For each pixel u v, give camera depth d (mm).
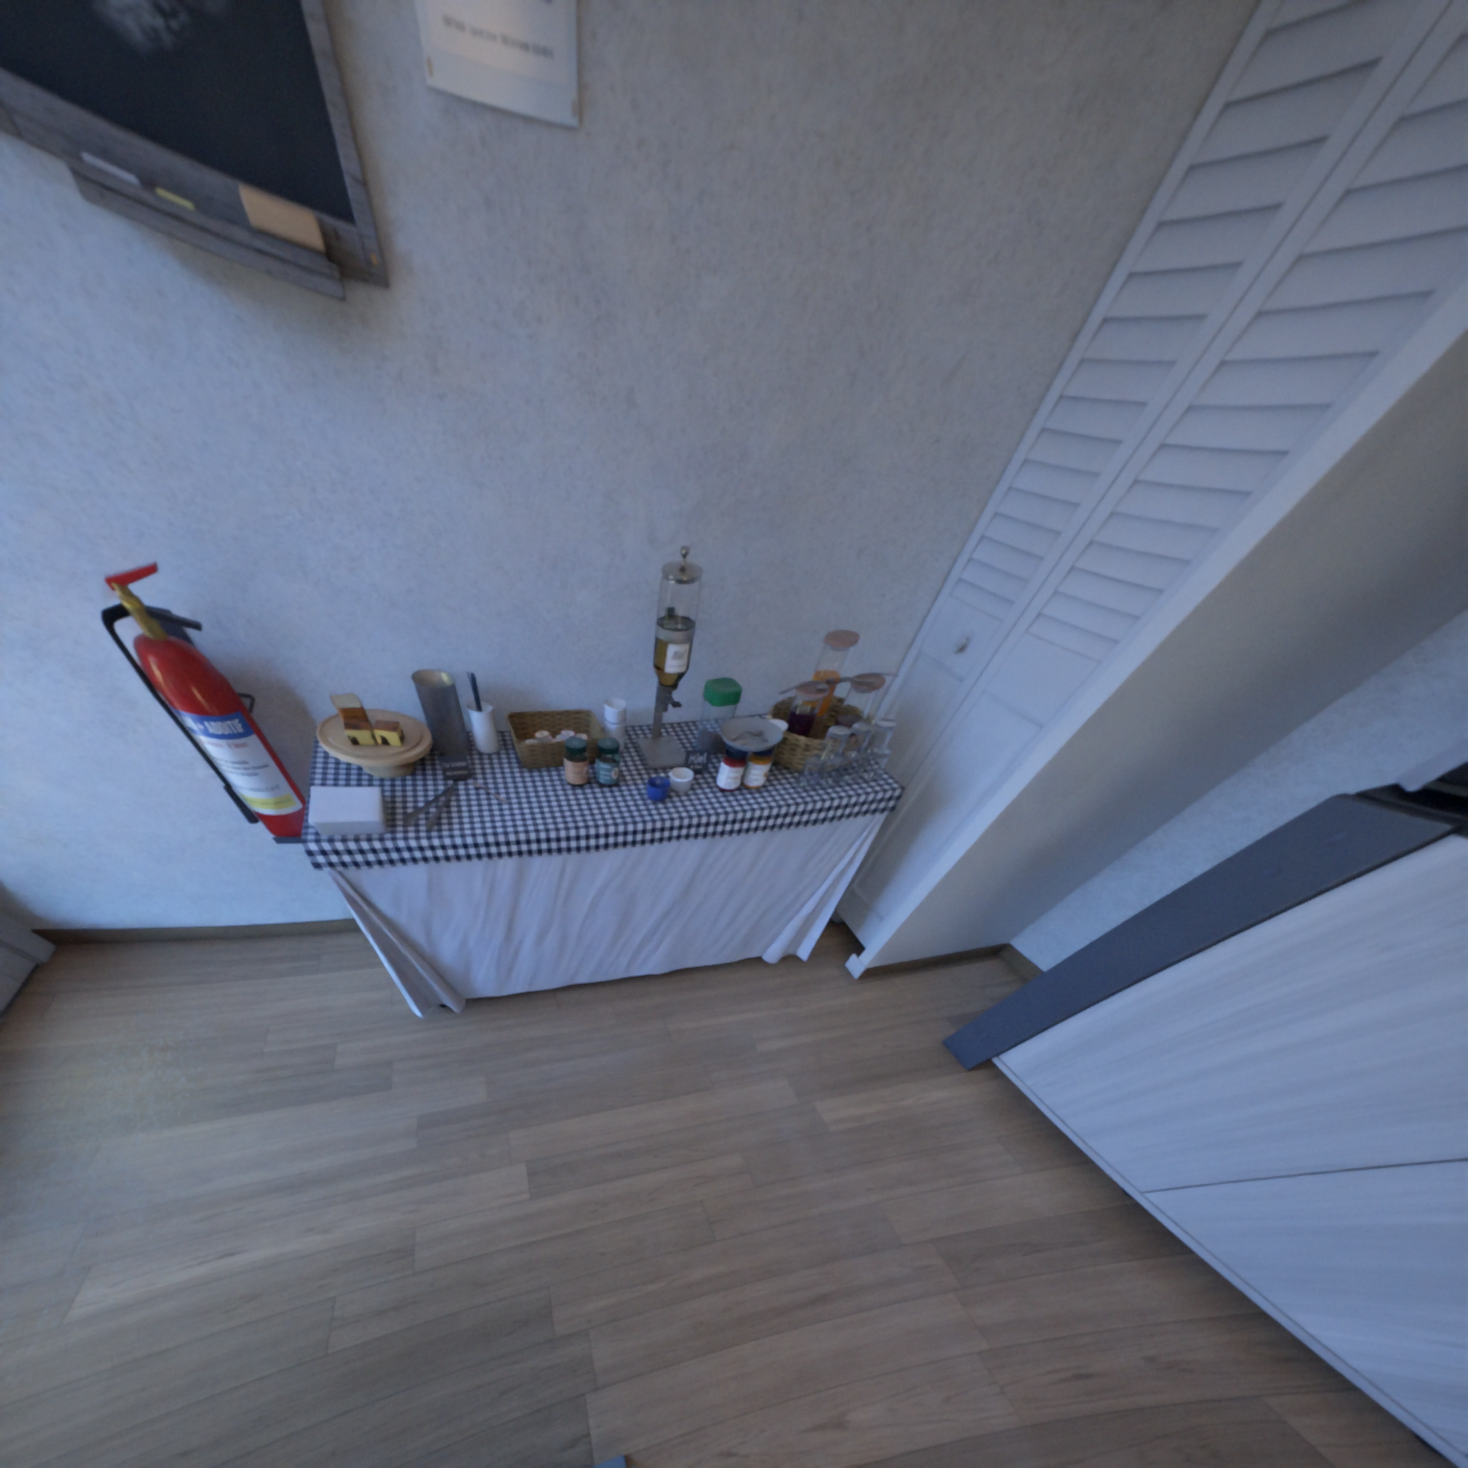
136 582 1188
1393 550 1132
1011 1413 1168
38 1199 1345
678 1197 1393
